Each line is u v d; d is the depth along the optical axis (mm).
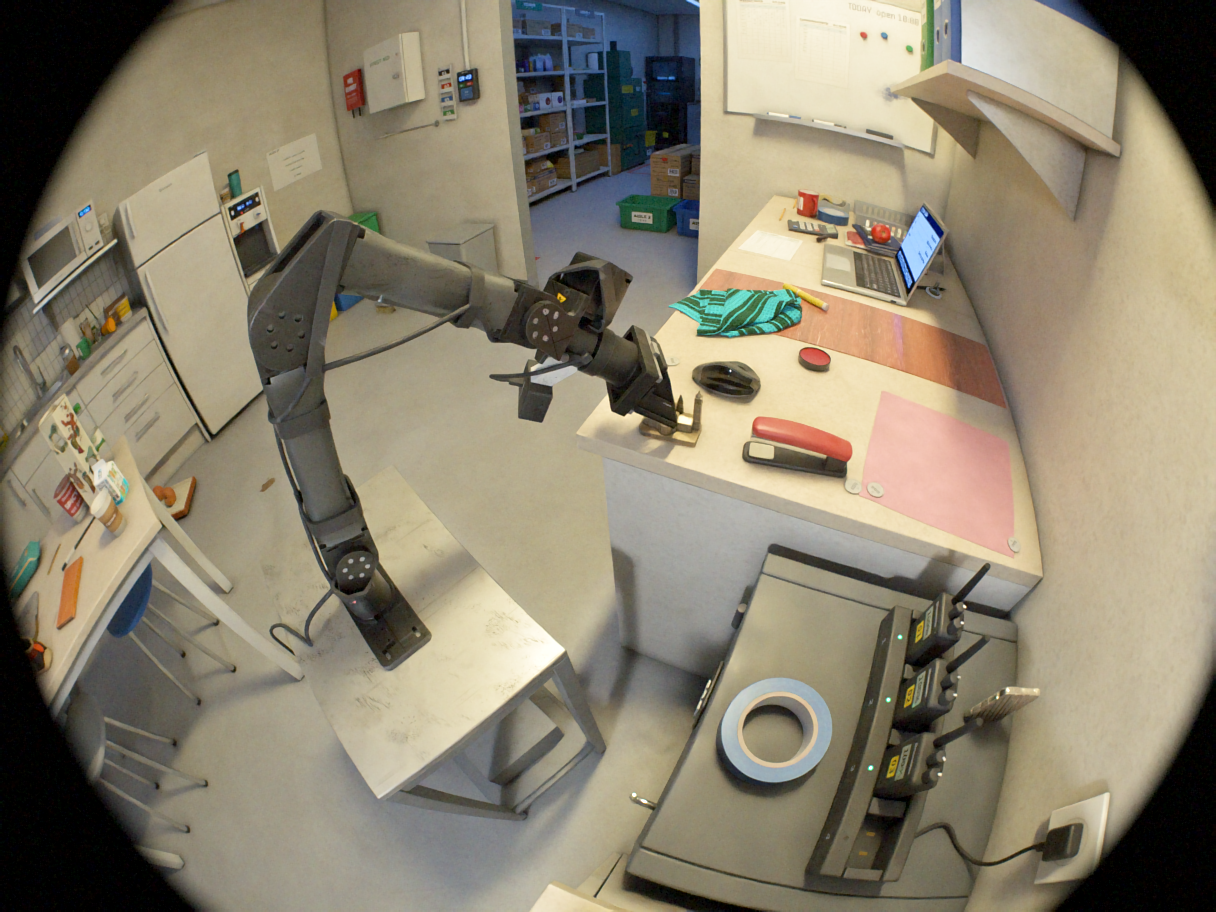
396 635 478
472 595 532
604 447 667
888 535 533
